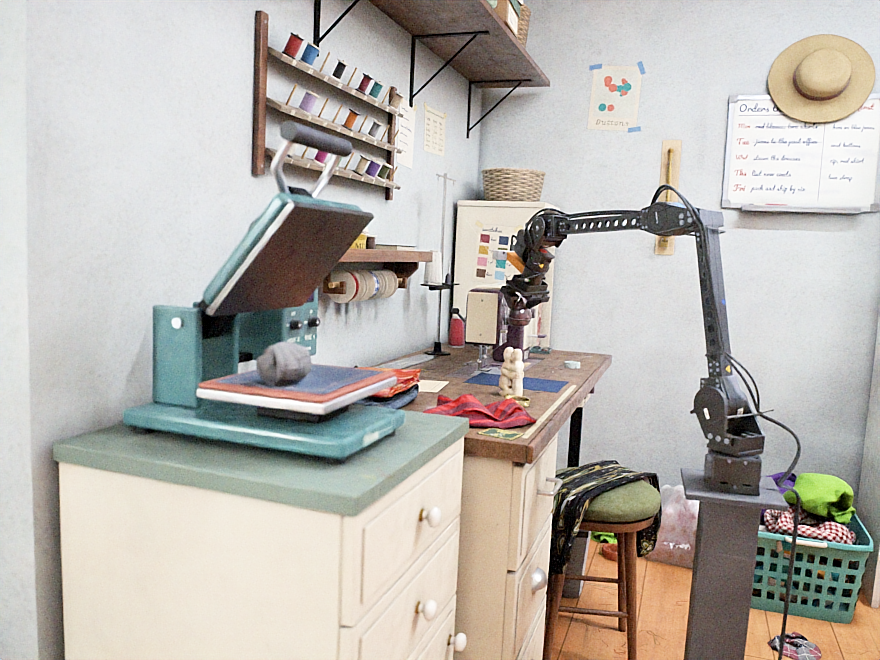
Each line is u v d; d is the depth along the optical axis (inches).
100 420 45.97
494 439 53.01
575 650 79.62
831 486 89.30
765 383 108.35
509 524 53.66
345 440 39.35
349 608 36.15
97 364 45.38
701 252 55.18
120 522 40.63
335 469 39.06
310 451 39.71
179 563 39.44
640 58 110.23
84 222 43.49
